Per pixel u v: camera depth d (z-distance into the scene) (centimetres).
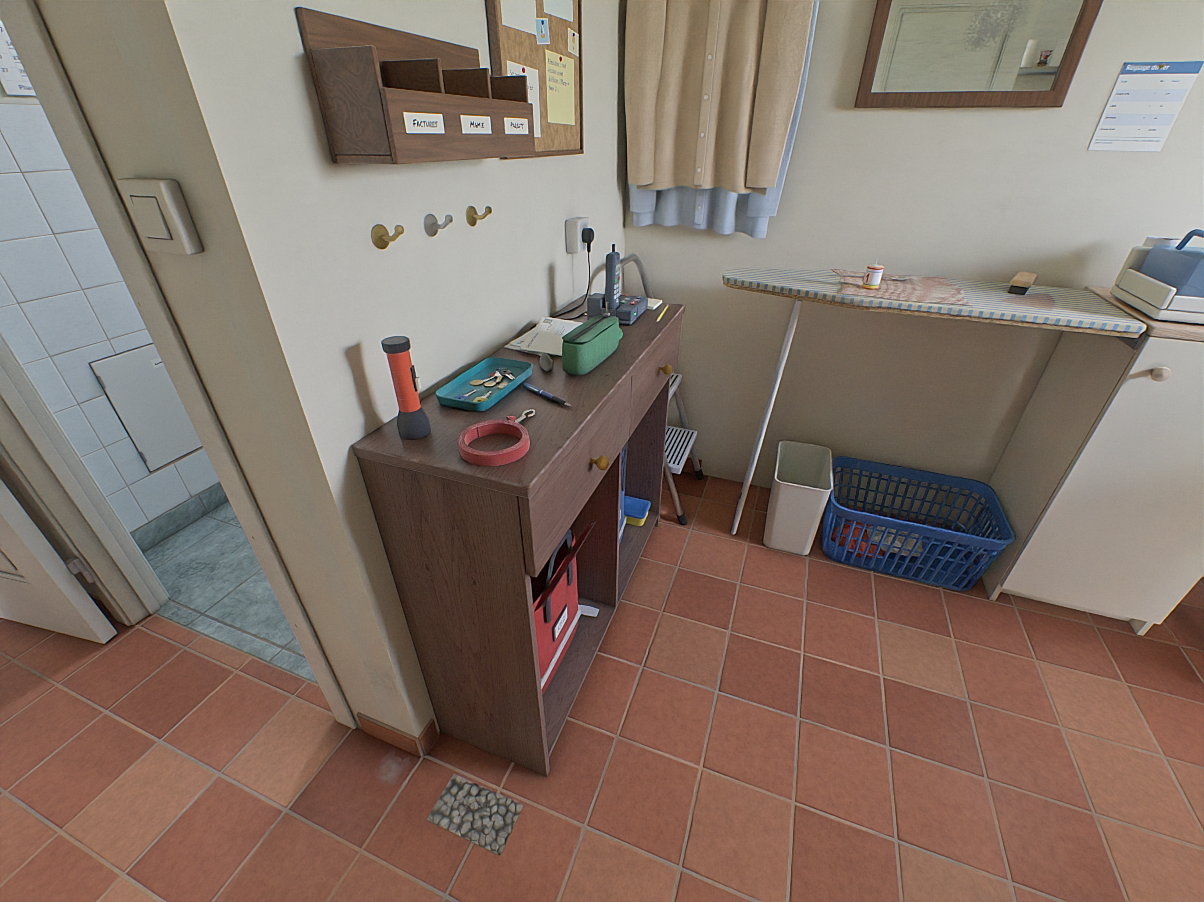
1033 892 97.4
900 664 140.1
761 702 130.7
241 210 57.8
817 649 144.2
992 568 161.7
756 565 172.4
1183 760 118.0
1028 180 135.0
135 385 164.8
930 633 149.0
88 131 58.5
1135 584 139.5
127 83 53.7
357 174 71.5
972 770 116.5
